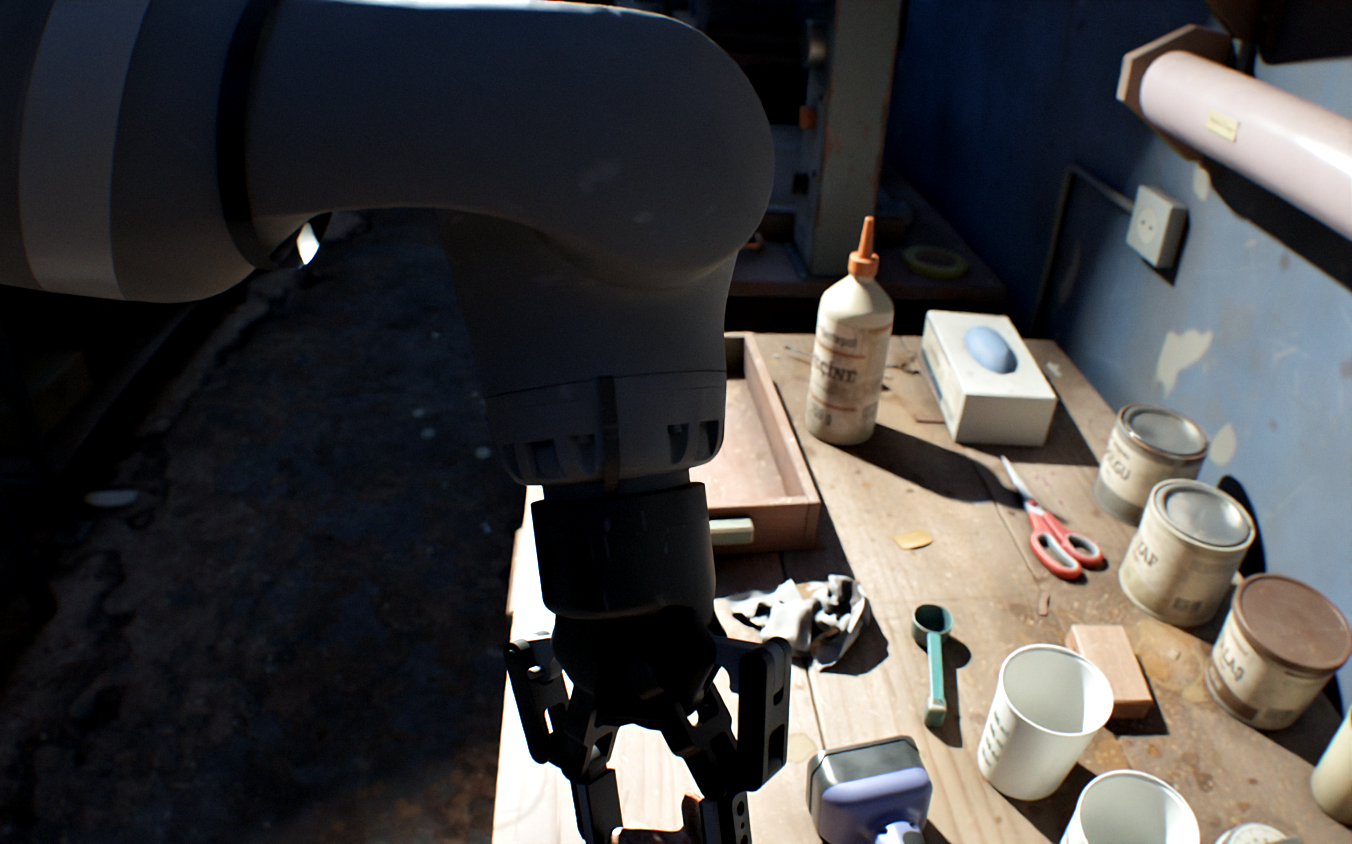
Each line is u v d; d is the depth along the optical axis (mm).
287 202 264
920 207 1814
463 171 266
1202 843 588
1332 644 644
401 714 1694
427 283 3431
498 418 346
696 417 342
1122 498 924
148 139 245
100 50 233
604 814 389
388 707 1706
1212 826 600
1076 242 1298
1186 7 950
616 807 398
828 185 1362
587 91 272
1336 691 737
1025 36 1414
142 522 2125
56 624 1779
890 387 1162
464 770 1593
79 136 235
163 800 1452
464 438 2529
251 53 246
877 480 985
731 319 1777
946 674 745
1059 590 838
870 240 934
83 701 1619
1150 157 1075
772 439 997
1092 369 1265
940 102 1848
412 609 1945
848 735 689
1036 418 1031
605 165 276
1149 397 1111
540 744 393
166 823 1412
